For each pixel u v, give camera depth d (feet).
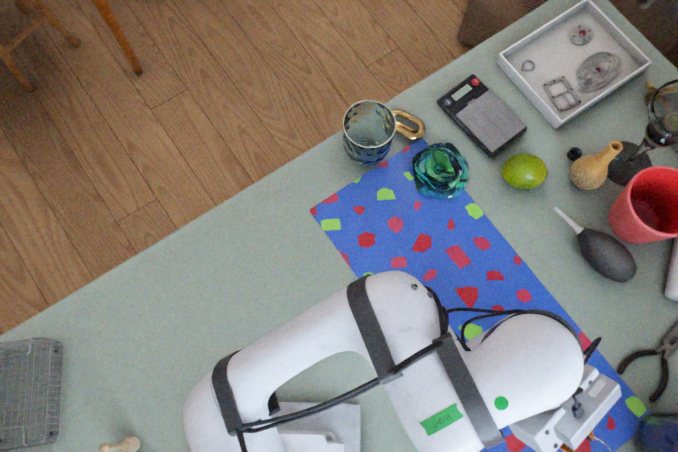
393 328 1.657
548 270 3.017
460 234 3.062
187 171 6.317
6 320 5.760
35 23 6.202
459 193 3.130
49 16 6.261
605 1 3.565
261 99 6.628
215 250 2.996
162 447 2.693
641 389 2.842
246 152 6.411
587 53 3.430
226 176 6.313
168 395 2.764
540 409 1.583
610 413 2.799
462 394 1.577
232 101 6.608
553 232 3.084
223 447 1.782
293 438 2.435
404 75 6.788
